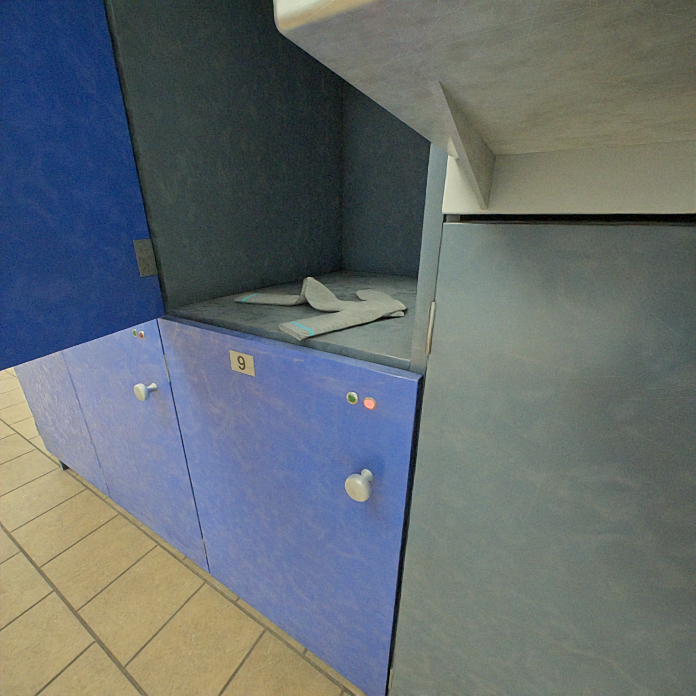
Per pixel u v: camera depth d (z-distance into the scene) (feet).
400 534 1.294
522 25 0.259
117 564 2.832
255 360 1.405
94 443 2.809
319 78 2.368
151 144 1.490
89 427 2.744
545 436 0.898
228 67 1.742
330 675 2.155
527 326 0.835
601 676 1.045
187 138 1.626
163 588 2.652
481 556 1.134
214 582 2.701
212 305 1.793
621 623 0.957
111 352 2.086
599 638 1.007
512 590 1.113
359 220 2.919
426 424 1.078
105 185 1.304
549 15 0.247
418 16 0.250
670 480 0.784
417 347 1.072
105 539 3.052
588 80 0.356
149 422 2.128
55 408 3.055
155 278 1.587
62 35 1.109
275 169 2.171
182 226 1.692
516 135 0.579
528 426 0.913
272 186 2.177
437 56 0.309
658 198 0.646
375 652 1.644
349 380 1.179
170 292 1.704
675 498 0.790
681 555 0.822
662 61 0.313
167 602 2.555
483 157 0.646
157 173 1.536
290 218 2.389
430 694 1.530
